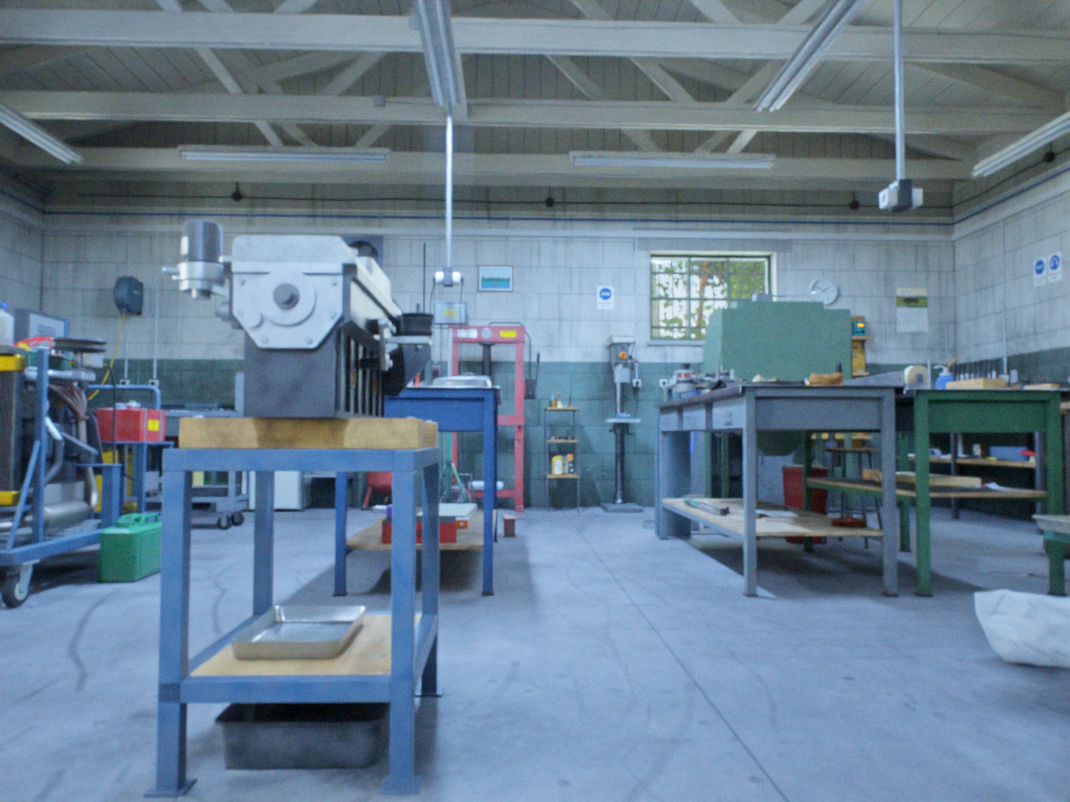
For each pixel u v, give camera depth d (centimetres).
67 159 620.6
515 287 771.4
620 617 296.0
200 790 150.5
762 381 344.8
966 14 581.4
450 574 387.1
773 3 630.8
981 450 684.3
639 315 774.4
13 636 265.1
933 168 749.2
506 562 424.6
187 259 160.7
